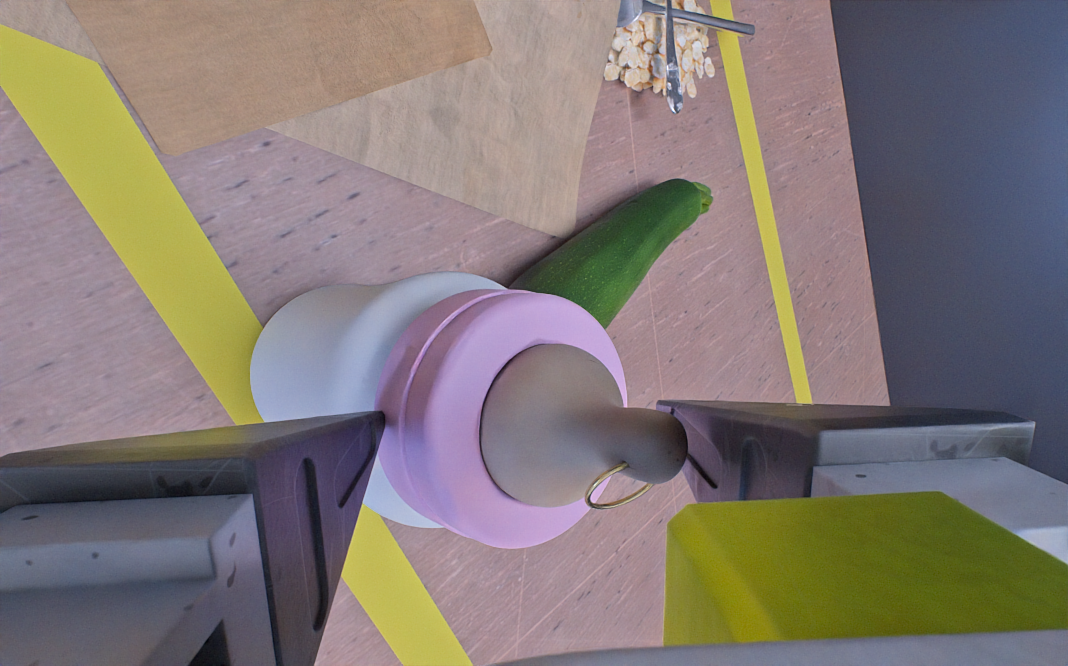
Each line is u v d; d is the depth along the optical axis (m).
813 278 0.511
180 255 0.193
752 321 0.445
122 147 0.181
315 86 0.216
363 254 0.235
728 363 0.425
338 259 0.229
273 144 0.210
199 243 0.197
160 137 0.186
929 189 0.520
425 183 0.251
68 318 0.175
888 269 0.583
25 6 0.164
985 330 0.546
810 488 0.059
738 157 0.419
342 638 0.239
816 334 0.522
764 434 0.068
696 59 0.352
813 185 0.501
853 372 0.584
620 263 0.274
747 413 0.075
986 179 0.485
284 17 0.208
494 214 0.278
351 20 0.224
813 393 0.524
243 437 0.063
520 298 0.113
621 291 0.273
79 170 0.175
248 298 0.208
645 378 0.362
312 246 0.222
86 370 0.179
